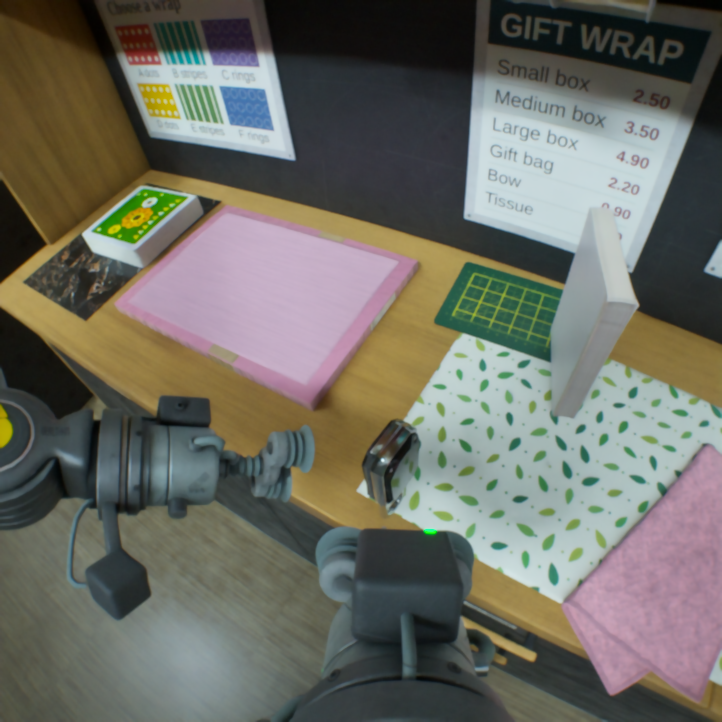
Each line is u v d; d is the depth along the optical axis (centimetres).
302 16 49.9
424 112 52.9
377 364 55.6
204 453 27.3
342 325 57.3
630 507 42.4
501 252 63.4
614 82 38.4
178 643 116.1
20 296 71.3
